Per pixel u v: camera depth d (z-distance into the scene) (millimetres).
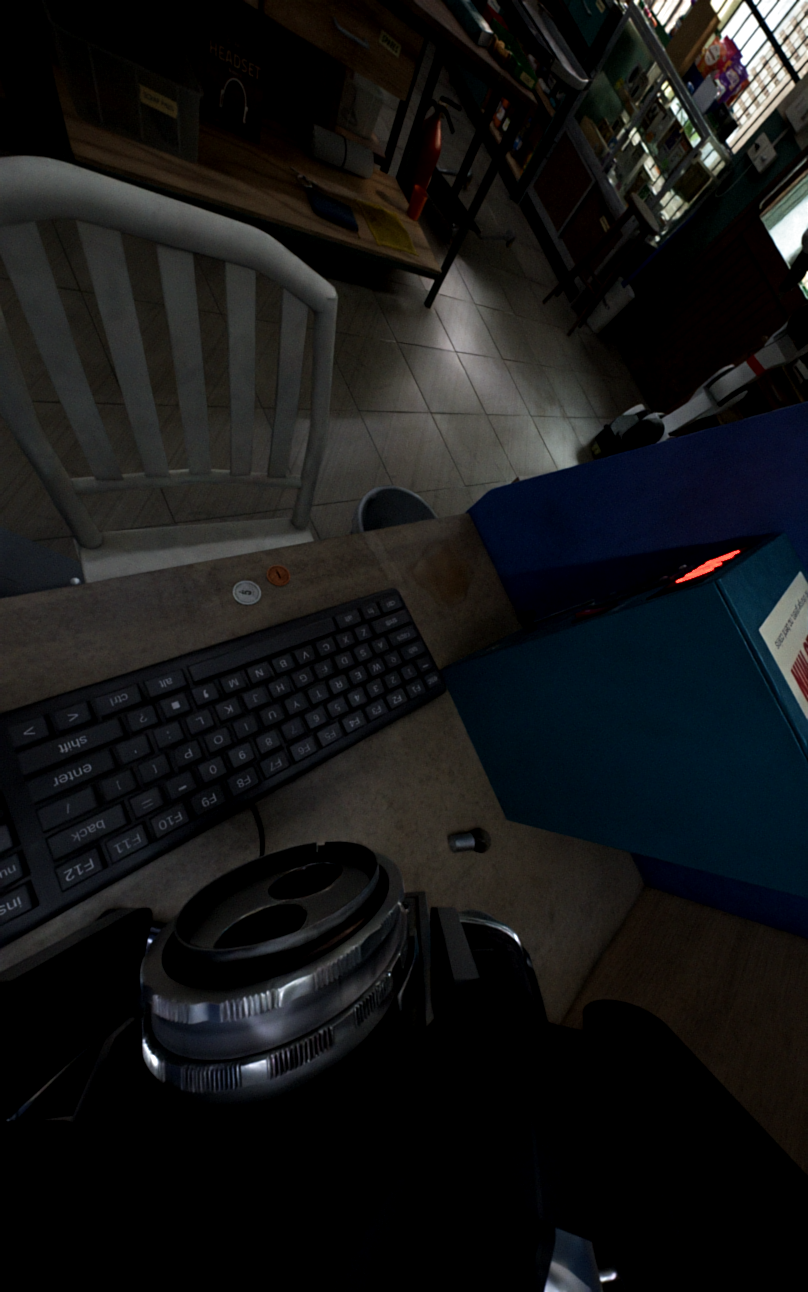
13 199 268
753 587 207
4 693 246
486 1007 56
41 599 270
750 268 2442
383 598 397
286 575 364
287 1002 69
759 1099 269
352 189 1608
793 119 2109
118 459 1000
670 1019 336
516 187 2870
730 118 2153
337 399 1444
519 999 58
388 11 1006
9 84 982
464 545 500
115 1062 80
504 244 2630
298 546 381
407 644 392
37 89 1029
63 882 218
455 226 2171
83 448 439
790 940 355
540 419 2168
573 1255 54
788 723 184
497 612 494
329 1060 71
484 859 382
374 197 1675
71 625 274
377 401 1549
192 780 263
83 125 1049
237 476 577
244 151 1343
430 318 1914
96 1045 101
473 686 379
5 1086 62
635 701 244
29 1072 66
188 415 466
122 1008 88
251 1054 68
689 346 2796
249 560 352
